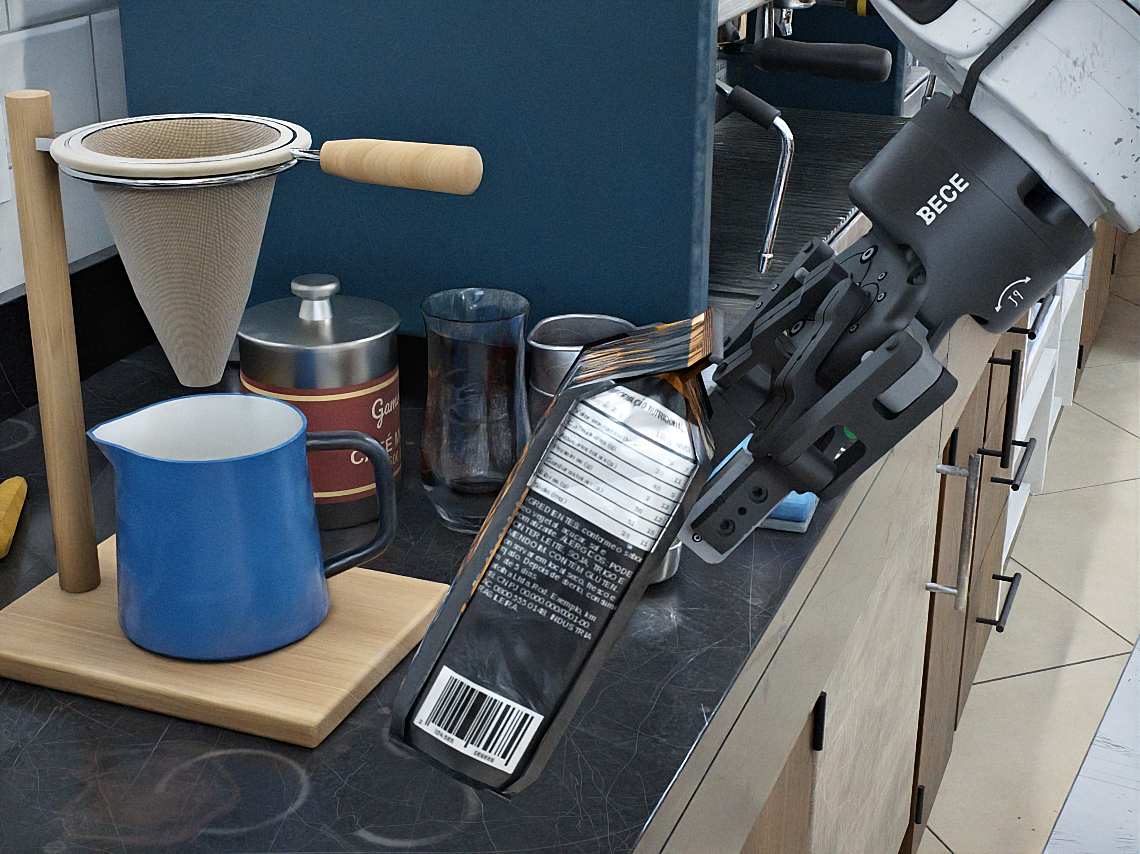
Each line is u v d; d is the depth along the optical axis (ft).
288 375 3.650
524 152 4.074
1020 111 1.827
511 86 4.029
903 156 1.913
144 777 2.885
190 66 4.329
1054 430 12.390
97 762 2.926
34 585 3.531
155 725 3.036
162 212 2.863
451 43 4.048
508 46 3.998
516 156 4.085
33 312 3.170
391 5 4.071
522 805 2.814
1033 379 9.657
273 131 3.037
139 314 4.845
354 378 3.676
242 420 3.319
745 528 1.935
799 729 3.833
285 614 3.144
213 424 3.321
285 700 3.001
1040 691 9.085
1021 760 8.473
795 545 3.720
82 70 4.585
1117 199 1.847
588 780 2.882
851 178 5.164
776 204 4.066
